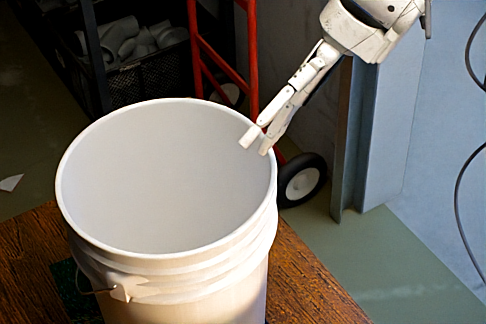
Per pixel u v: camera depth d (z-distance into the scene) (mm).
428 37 826
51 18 2764
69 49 2631
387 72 2066
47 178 2582
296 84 889
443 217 2418
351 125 2202
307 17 2252
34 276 1425
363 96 2149
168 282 1026
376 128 2197
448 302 2203
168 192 1313
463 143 2639
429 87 2843
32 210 1536
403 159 2374
